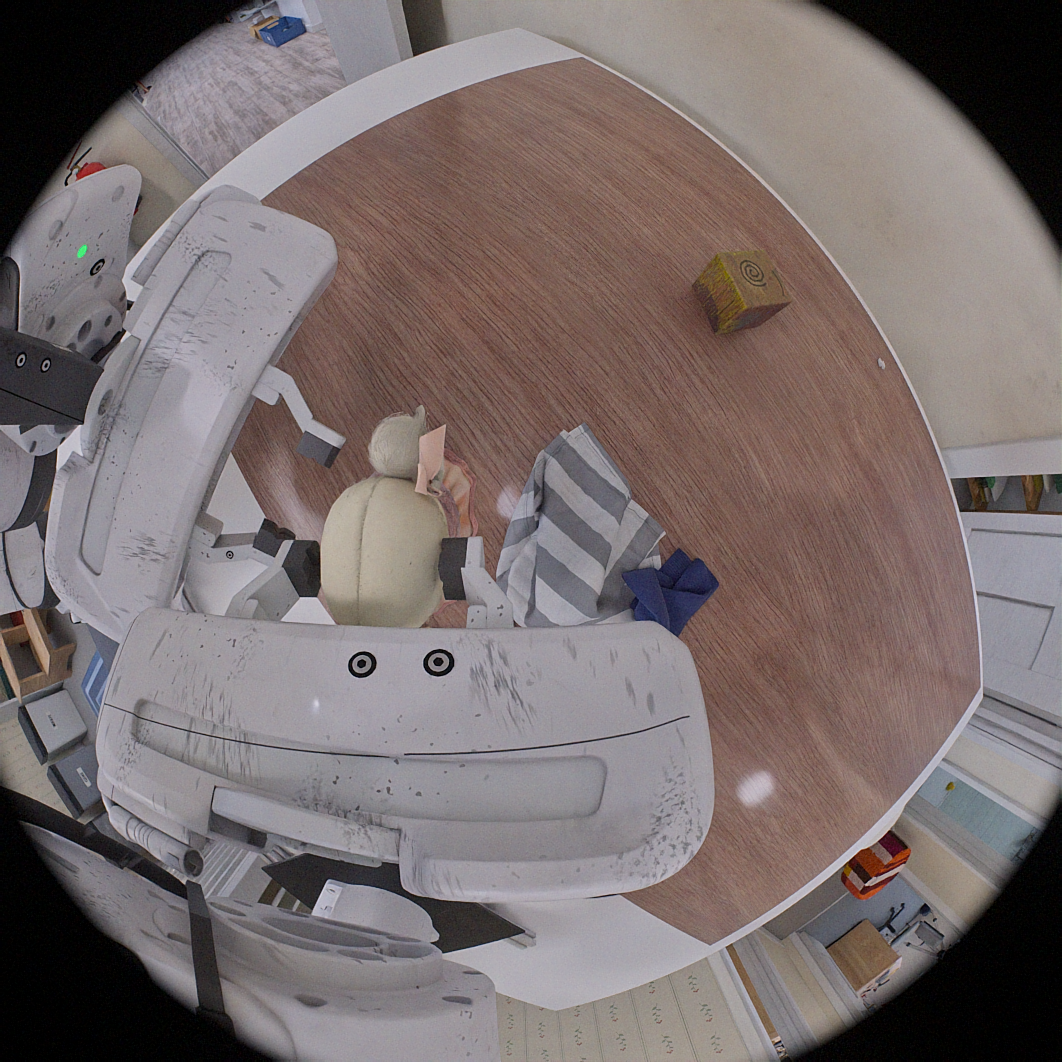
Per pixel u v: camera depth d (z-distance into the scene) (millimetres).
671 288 393
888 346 409
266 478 386
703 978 540
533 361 392
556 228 387
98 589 103
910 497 415
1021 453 270
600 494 390
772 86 256
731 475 403
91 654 1127
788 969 917
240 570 391
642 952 437
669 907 428
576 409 395
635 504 393
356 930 72
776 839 429
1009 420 280
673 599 380
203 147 1029
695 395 399
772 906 441
